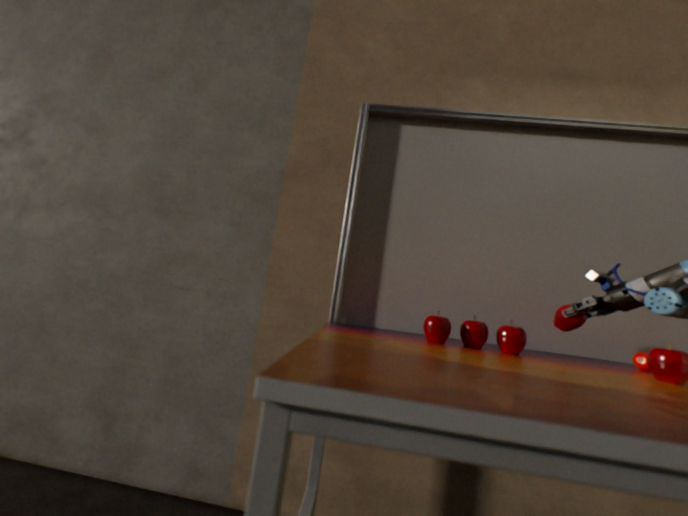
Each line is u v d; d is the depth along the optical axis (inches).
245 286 49.97
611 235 42.20
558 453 13.33
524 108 48.78
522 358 31.91
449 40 51.50
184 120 54.89
